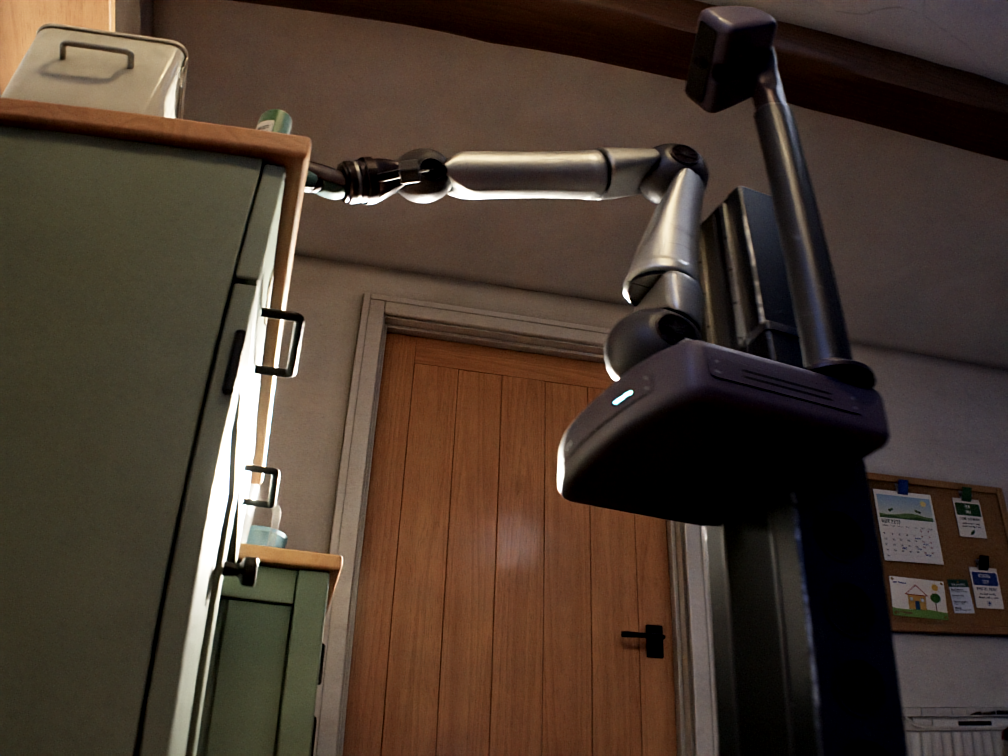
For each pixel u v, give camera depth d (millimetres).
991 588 2917
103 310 769
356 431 2740
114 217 823
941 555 2945
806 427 1008
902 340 3374
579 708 2519
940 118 2319
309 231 2963
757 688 1016
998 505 3116
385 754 2340
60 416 709
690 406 974
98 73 958
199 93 2483
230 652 1393
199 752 1300
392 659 2485
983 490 3129
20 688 593
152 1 2205
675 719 2554
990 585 2922
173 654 634
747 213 1330
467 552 2705
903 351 3433
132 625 636
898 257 2987
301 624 1428
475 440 2913
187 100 2504
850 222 2859
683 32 2140
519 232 2951
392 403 2918
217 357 772
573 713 2508
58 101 923
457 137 2620
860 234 2903
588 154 1346
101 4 1214
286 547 2521
